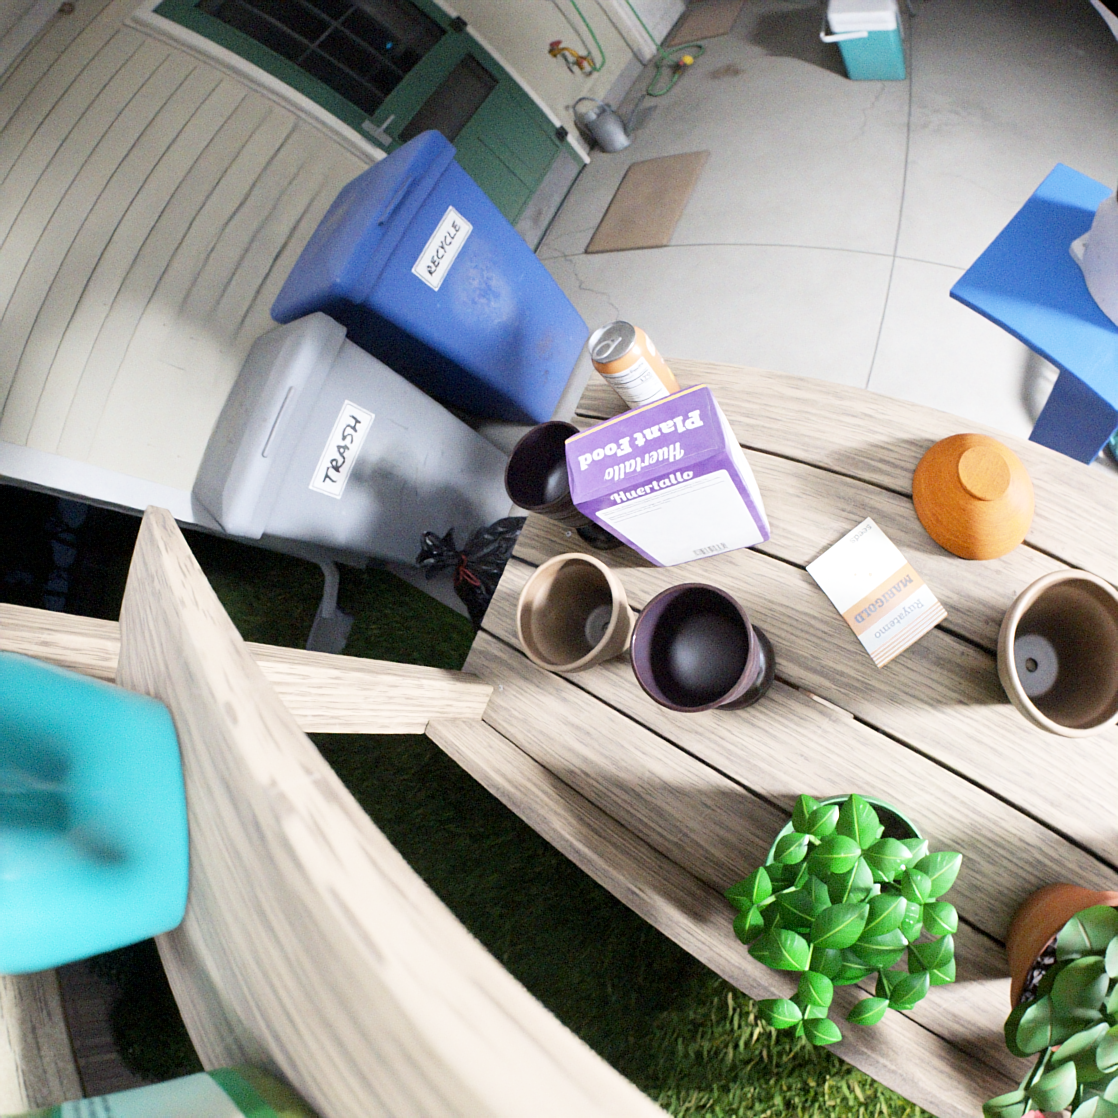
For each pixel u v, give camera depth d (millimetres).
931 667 310
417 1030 53
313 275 990
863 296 988
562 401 1698
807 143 1046
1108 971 79
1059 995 109
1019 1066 164
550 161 1671
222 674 122
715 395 466
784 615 403
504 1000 61
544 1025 58
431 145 832
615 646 428
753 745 406
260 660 381
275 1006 81
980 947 232
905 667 325
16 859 74
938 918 146
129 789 108
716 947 316
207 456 1266
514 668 598
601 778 502
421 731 556
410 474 1364
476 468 1543
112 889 96
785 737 388
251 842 91
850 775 344
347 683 453
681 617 375
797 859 216
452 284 1138
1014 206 580
